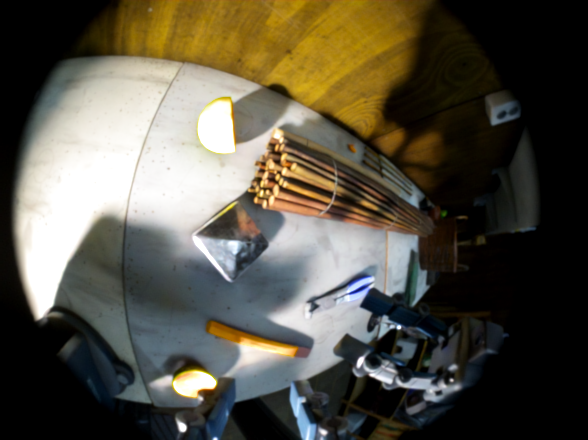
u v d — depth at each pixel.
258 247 0.223
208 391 0.064
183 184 0.207
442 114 0.266
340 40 0.185
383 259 0.439
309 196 0.228
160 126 0.196
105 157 0.151
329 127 0.390
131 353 0.122
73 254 0.110
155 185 0.187
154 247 0.176
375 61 0.208
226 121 0.177
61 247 0.098
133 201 0.169
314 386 1.293
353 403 1.321
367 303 0.137
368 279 0.356
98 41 0.088
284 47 0.214
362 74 0.246
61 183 0.106
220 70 0.259
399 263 0.495
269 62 0.247
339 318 0.315
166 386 0.127
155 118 0.192
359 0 0.101
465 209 1.124
